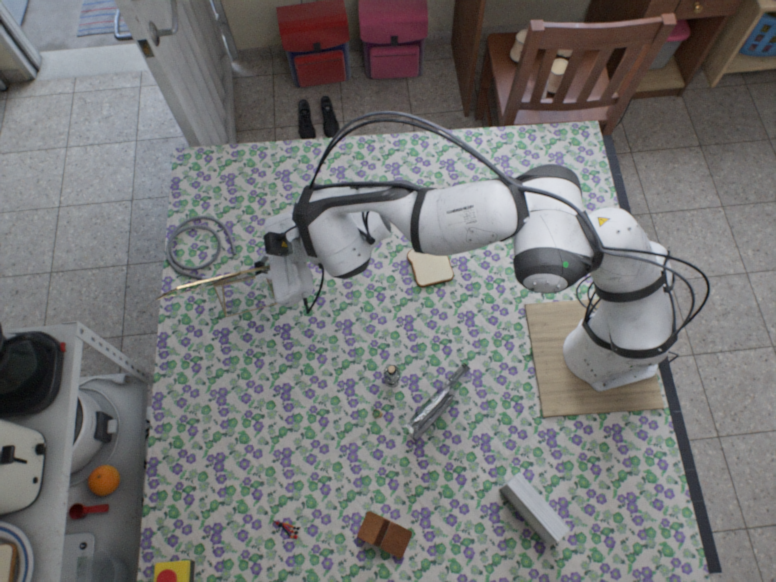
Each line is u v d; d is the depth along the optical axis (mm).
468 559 1338
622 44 1733
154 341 2303
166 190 2561
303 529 1366
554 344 1517
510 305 1568
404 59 2631
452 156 1748
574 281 956
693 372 2228
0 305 2368
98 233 2486
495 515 1372
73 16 2953
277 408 1473
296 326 1554
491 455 1423
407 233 1025
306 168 1739
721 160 2582
